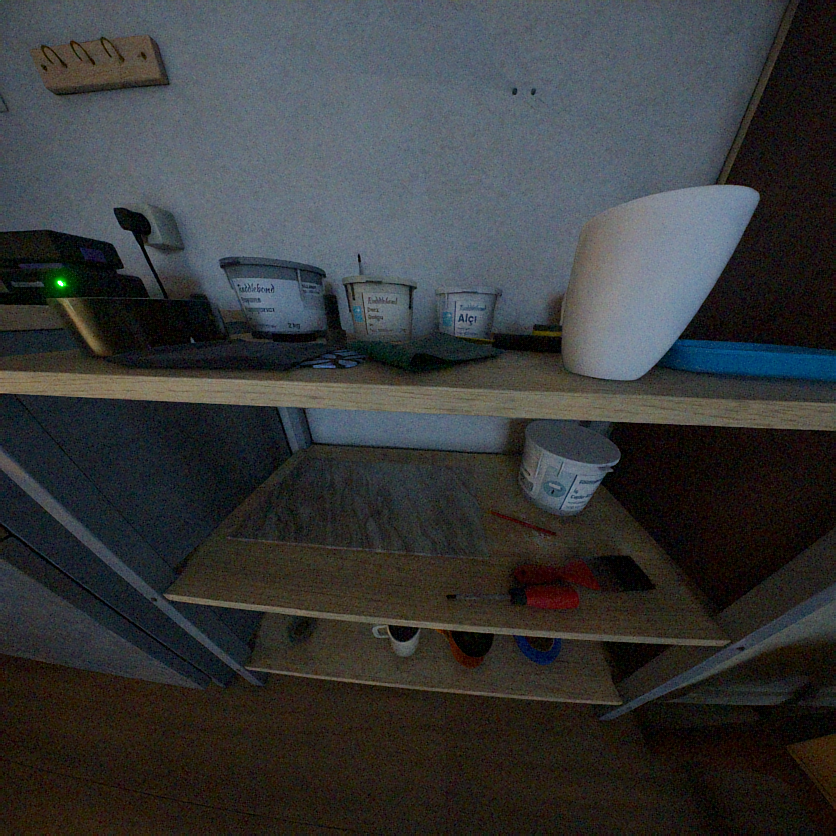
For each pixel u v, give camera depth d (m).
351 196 0.422
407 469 0.575
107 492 0.308
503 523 0.437
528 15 0.311
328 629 0.518
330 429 0.677
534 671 0.460
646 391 0.137
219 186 0.425
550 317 0.497
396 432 0.667
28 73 0.363
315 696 0.504
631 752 0.436
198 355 0.179
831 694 0.419
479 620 0.294
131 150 0.407
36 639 0.380
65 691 0.486
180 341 0.220
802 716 0.305
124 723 0.452
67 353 0.216
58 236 0.277
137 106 0.378
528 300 0.484
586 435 0.468
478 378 0.157
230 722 0.464
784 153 0.294
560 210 0.411
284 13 0.323
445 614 0.299
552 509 0.456
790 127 0.288
